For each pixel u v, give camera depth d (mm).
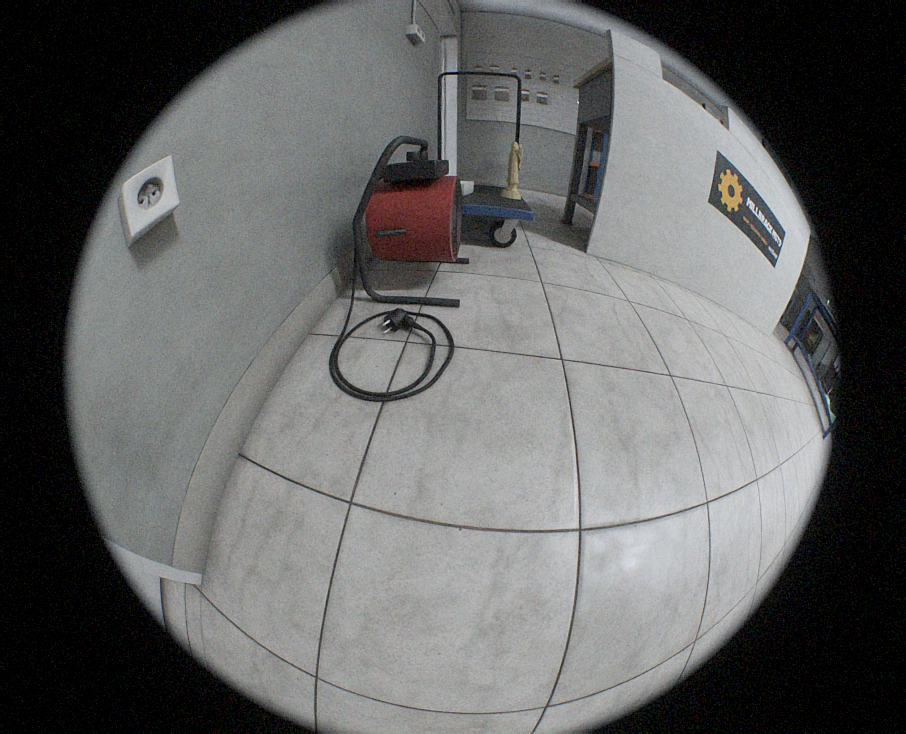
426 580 201
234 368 281
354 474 286
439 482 284
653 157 407
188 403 189
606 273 705
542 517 249
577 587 180
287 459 290
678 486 241
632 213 623
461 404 362
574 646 118
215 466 226
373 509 258
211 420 232
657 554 180
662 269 746
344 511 252
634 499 246
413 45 322
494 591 190
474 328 478
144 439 102
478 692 82
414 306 529
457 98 1321
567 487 272
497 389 380
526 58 830
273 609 134
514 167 683
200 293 192
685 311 598
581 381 390
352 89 281
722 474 226
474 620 165
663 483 251
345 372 402
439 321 481
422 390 373
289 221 334
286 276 373
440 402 364
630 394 368
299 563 194
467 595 188
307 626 132
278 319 375
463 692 83
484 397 370
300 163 291
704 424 307
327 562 203
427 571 209
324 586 180
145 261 83
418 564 214
